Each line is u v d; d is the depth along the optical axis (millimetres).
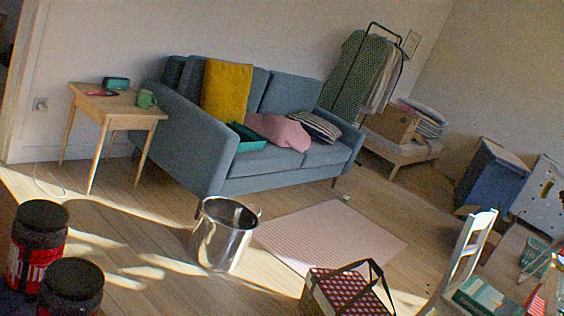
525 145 5960
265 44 3537
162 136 2631
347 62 4290
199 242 2193
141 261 2053
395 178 5251
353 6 4266
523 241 5007
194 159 2488
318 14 3884
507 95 6060
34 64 2147
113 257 1994
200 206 2572
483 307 1856
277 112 3566
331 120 3957
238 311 2009
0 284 534
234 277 2237
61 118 2449
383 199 4345
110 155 2862
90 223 2150
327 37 4193
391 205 4275
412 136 5666
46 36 2119
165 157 2622
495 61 6123
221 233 2133
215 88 2686
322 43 4180
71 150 2599
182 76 2715
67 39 2237
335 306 1884
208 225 2150
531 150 5918
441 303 1939
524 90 5926
